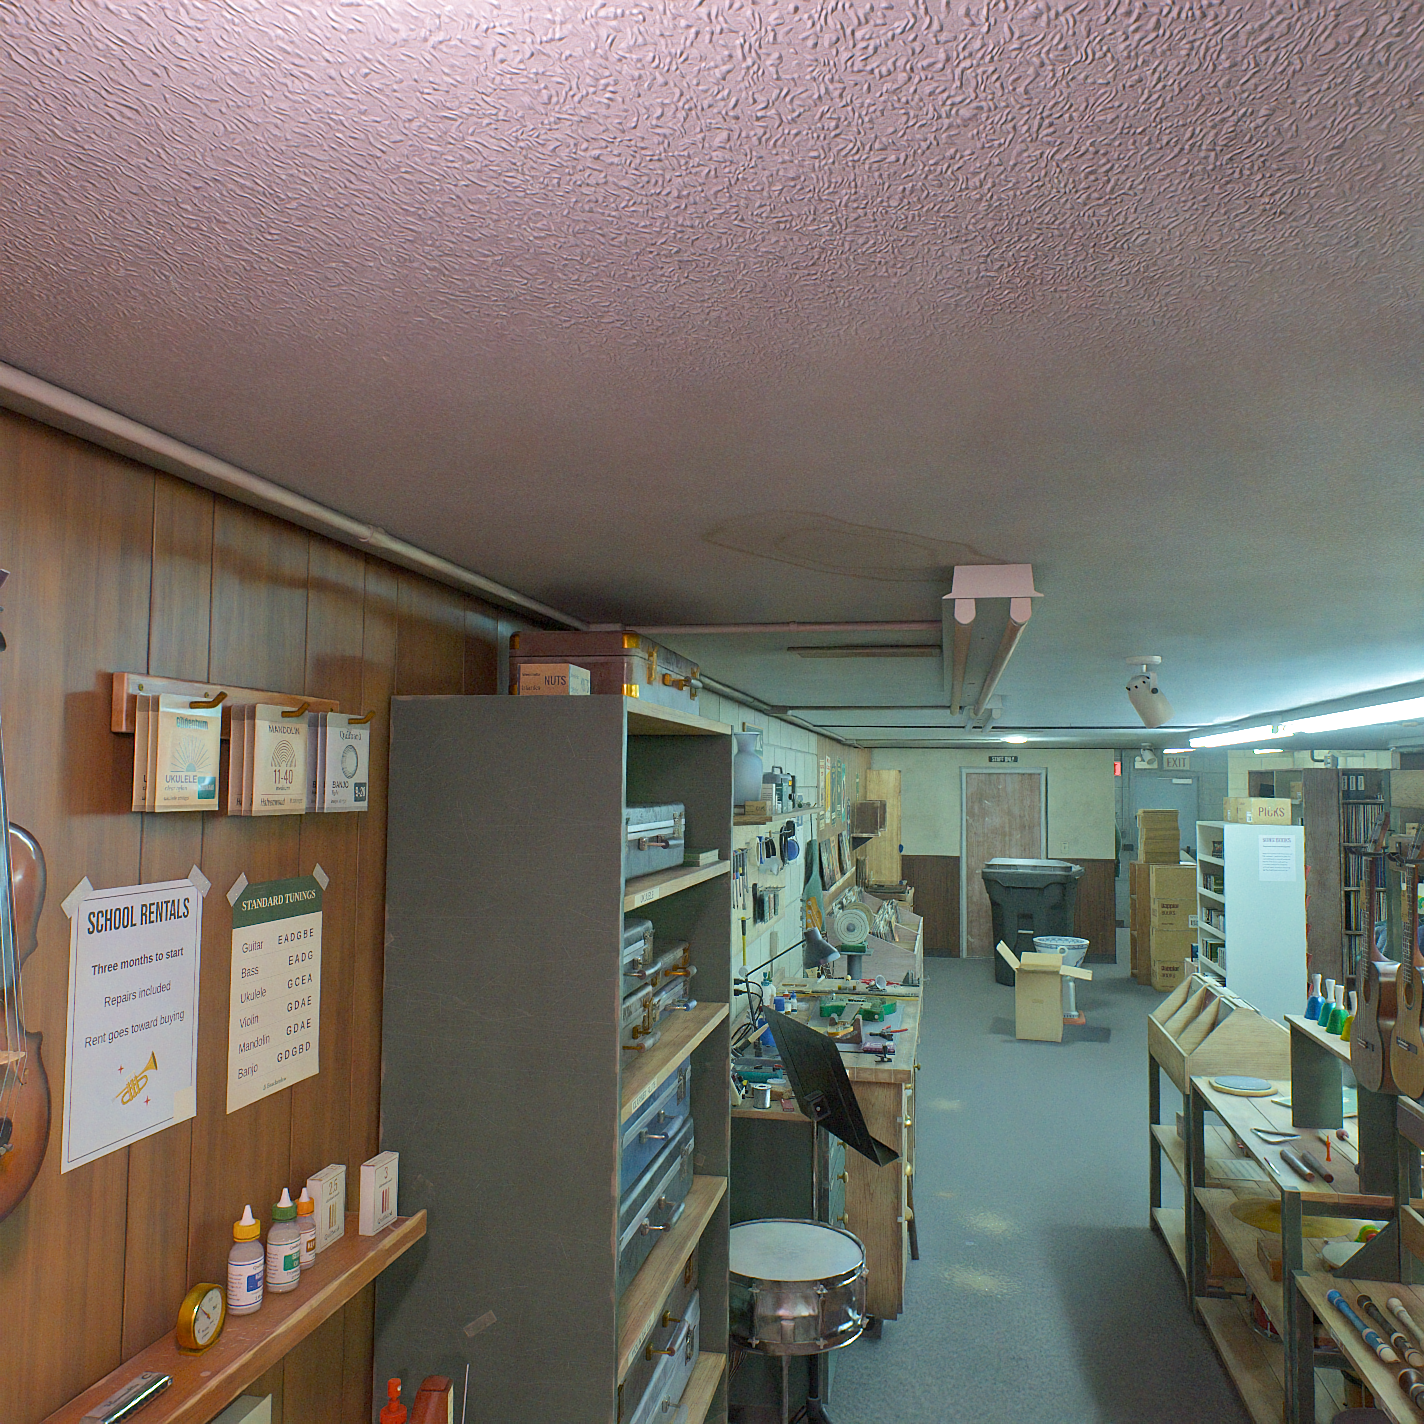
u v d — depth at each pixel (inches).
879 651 110.09
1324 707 179.60
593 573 72.82
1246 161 24.14
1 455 40.85
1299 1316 114.09
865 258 28.77
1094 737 313.91
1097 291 30.56
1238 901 275.82
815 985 220.52
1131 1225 197.16
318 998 61.30
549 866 66.56
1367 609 84.53
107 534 46.00
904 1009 197.84
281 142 23.77
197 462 45.70
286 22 19.99
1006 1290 171.36
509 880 66.96
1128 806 613.44
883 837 474.89
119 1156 46.59
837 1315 102.76
